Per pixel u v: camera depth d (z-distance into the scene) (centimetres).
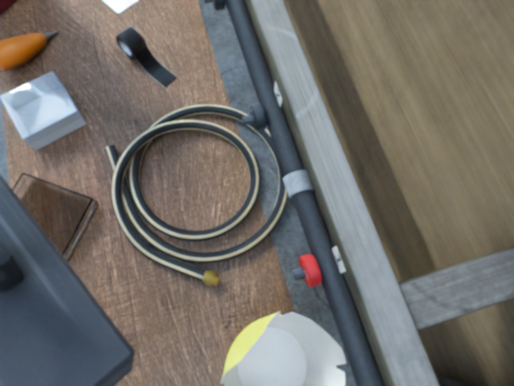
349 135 48.2
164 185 55.0
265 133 57.1
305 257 25.9
